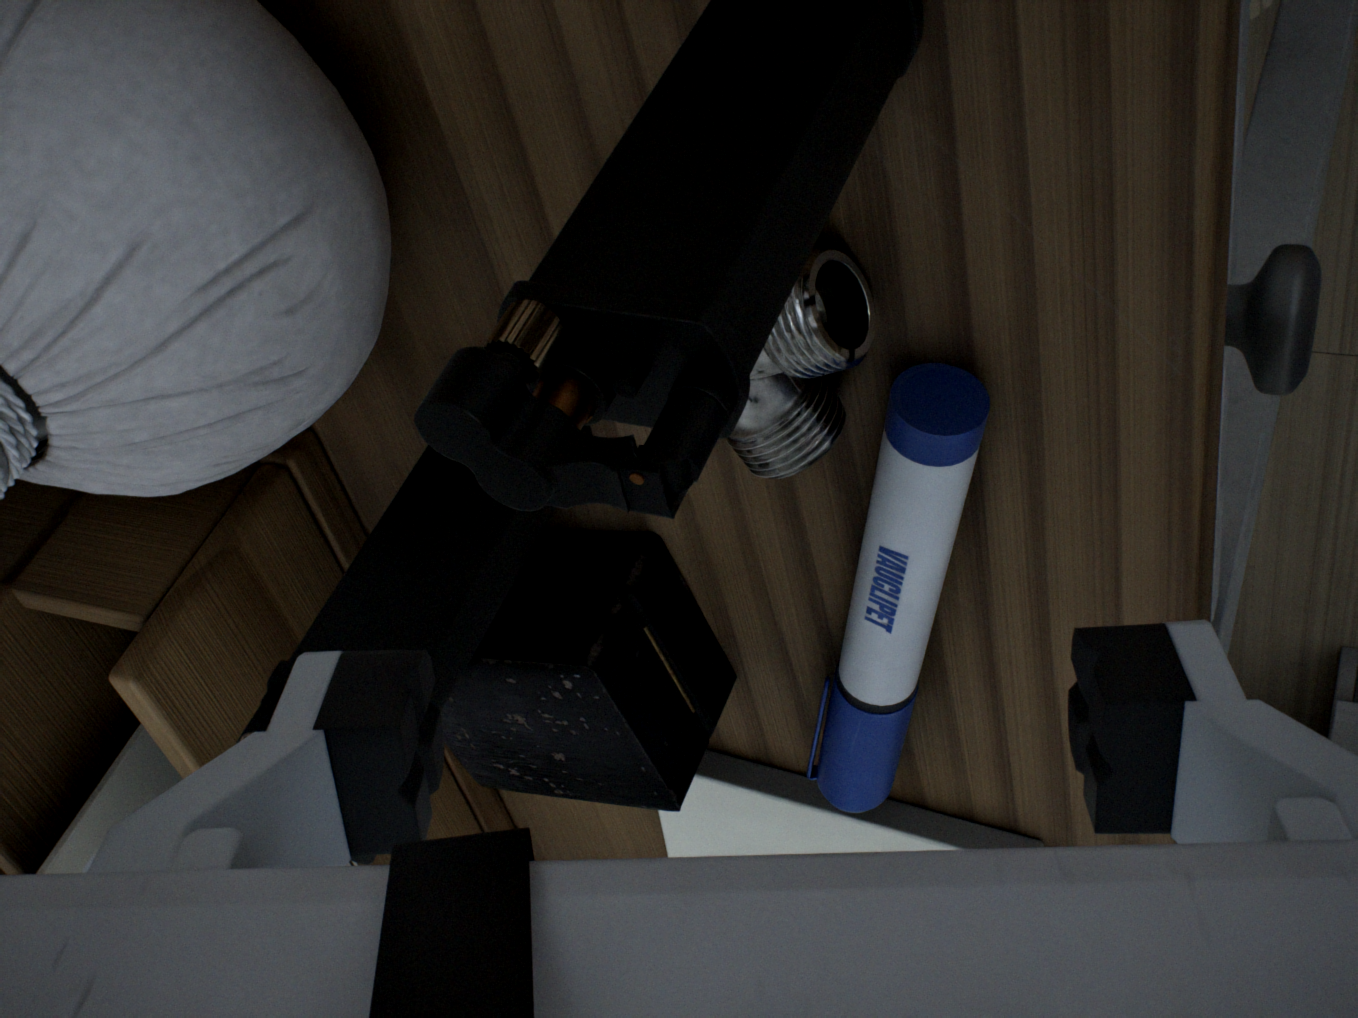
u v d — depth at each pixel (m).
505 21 0.262
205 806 0.160
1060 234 0.252
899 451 0.279
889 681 0.331
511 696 0.346
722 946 0.128
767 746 0.401
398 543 0.308
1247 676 1.596
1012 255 0.259
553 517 0.362
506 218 0.296
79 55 0.231
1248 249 0.670
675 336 0.183
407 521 0.311
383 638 0.294
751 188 0.197
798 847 0.414
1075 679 0.334
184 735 0.343
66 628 0.368
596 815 0.465
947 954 0.125
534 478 0.179
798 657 0.367
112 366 0.240
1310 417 1.326
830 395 0.287
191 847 0.154
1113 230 0.248
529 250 0.300
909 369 0.281
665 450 0.178
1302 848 0.134
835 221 0.267
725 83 0.214
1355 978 0.120
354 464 0.376
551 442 0.181
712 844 0.431
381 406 0.355
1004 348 0.274
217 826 0.161
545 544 0.362
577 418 0.187
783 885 0.133
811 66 0.213
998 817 0.385
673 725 0.356
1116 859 0.134
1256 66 1.116
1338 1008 0.118
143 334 0.239
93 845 0.366
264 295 0.246
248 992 0.127
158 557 0.350
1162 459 0.279
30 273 0.232
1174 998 0.120
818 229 0.208
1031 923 0.127
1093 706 0.173
